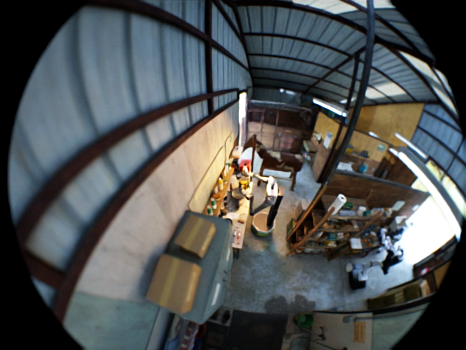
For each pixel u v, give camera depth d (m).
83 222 0.302
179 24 0.476
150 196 0.717
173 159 0.931
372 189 1.343
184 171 1.126
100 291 0.243
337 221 1.616
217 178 2.168
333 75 3.253
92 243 0.291
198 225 0.950
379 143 2.600
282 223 3.059
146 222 0.681
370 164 3.158
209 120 1.493
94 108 0.291
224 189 2.014
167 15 0.342
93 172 0.356
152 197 0.737
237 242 1.858
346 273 1.811
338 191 1.541
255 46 2.765
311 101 6.485
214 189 1.814
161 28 0.421
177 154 0.975
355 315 0.560
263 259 2.377
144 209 0.664
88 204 0.329
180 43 0.644
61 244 0.153
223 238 1.032
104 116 0.359
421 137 1.360
